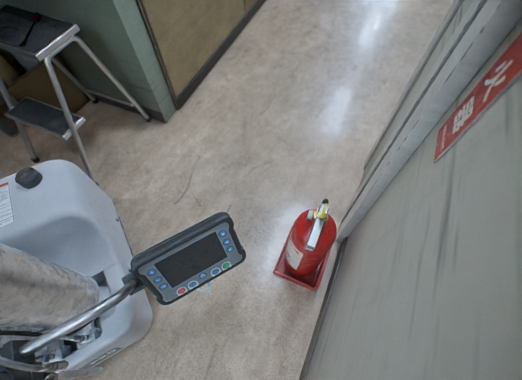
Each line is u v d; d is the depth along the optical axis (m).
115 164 1.373
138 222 1.216
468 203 0.310
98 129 1.490
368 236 0.734
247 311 1.029
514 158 0.261
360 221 0.933
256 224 1.199
